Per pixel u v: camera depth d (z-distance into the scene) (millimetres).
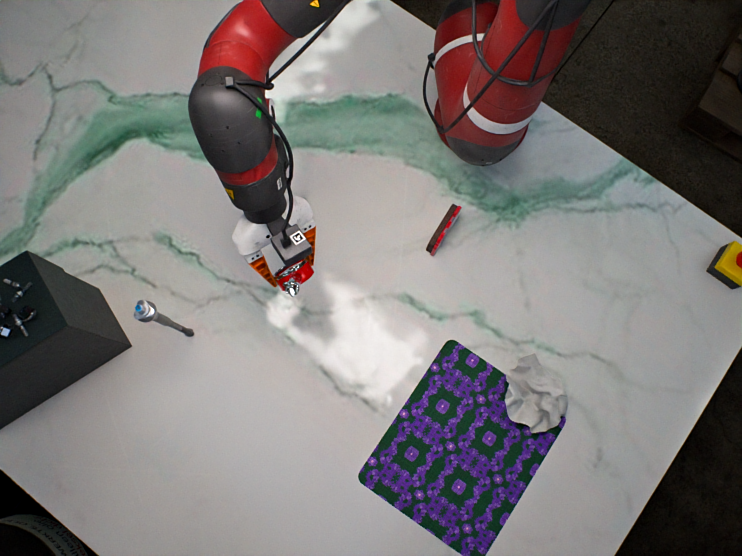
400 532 1146
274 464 1169
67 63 1348
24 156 1297
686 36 2246
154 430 1178
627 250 1279
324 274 1253
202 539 1136
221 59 727
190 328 1223
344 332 1228
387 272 1257
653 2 2275
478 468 1174
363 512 1153
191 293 1239
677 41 2240
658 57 2223
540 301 1250
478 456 1179
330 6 732
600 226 1289
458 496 1162
